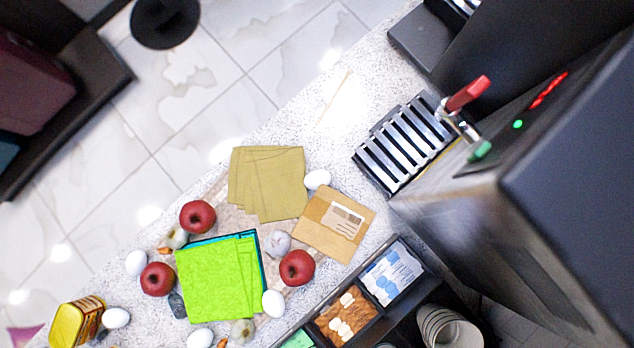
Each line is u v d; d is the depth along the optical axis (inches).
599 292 7.75
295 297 25.34
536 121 9.65
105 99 62.31
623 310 7.66
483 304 25.18
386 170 25.67
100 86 59.16
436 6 25.60
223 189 26.06
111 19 65.54
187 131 62.95
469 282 21.53
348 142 26.55
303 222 25.10
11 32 44.54
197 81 63.97
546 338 18.01
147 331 25.09
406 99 26.89
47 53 53.48
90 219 61.31
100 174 62.21
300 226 25.06
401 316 22.18
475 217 11.52
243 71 64.13
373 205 26.02
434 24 26.31
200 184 26.27
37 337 24.98
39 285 59.97
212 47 64.68
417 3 27.77
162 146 62.71
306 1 65.57
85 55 59.87
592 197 7.98
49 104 53.49
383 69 27.16
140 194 61.76
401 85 27.01
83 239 60.92
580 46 13.44
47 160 62.12
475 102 23.63
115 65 59.56
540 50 15.52
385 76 27.10
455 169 14.31
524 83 18.15
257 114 63.20
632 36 8.54
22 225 61.23
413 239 25.74
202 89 63.79
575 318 10.06
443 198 13.11
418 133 25.95
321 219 25.35
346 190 26.16
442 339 22.28
